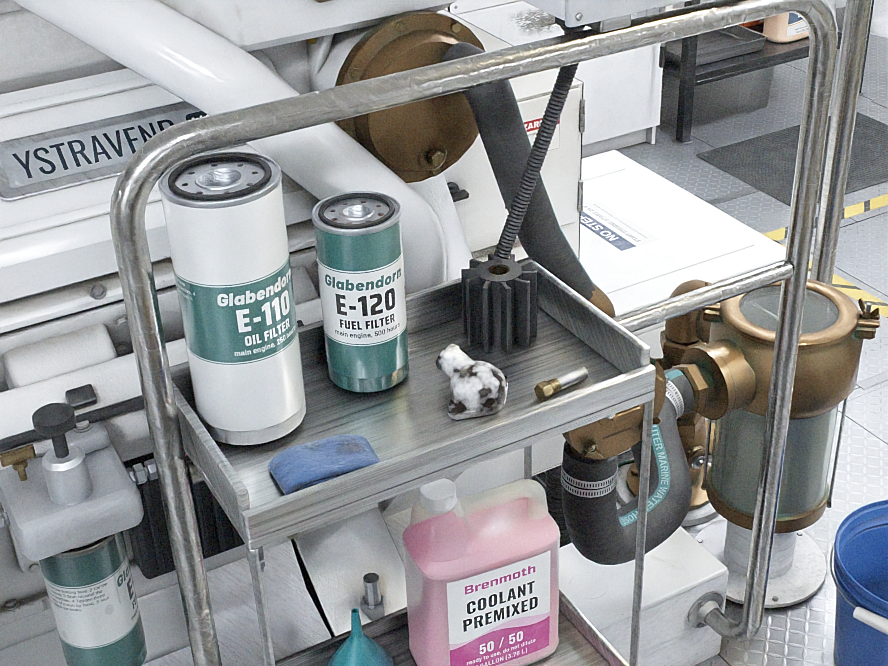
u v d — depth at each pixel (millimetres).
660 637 2116
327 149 1418
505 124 1496
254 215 1207
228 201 1187
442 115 1550
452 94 1544
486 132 1506
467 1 3498
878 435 2736
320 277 1362
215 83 1343
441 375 1445
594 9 1326
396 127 1526
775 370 1766
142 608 1938
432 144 1562
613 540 1862
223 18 1415
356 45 1505
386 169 1489
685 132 4053
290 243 1530
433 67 1276
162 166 1168
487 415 1376
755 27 4402
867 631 2035
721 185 3809
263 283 1246
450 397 1389
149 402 1282
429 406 1394
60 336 1465
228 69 1344
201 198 1194
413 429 1359
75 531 1317
